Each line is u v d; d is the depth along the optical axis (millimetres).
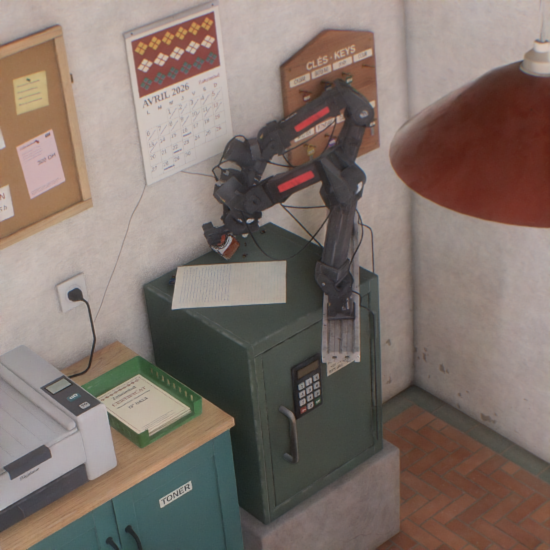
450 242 3840
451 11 3325
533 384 3838
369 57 3455
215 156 3303
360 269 3238
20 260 3060
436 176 1085
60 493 2816
